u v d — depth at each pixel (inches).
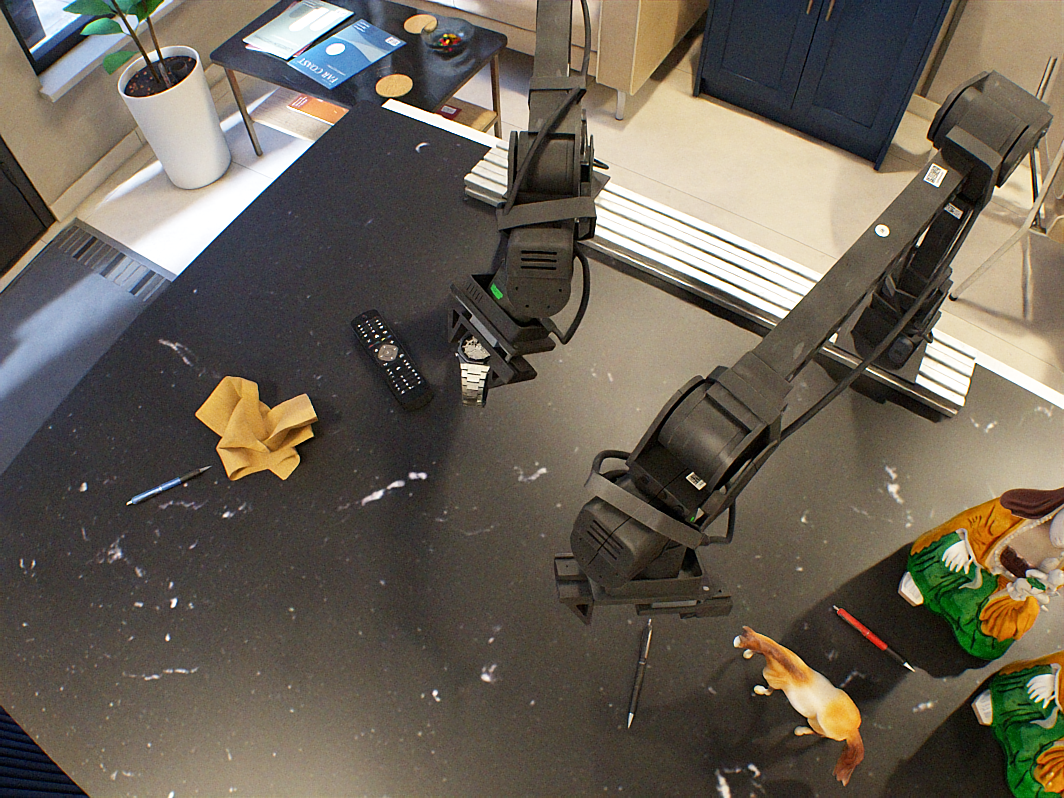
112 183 93.21
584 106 98.54
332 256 49.19
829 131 93.82
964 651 35.77
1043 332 80.01
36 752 46.74
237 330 46.26
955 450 41.71
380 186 52.44
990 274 84.31
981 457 41.44
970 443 41.92
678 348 45.33
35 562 38.34
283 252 49.46
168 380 44.44
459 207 51.27
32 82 76.16
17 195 82.64
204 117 84.33
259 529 39.62
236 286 48.06
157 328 46.45
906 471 41.08
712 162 93.03
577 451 41.93
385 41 79.35
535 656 36.31
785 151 94.35
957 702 34.45
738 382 20.22
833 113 89.26
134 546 39.00
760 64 89.71
